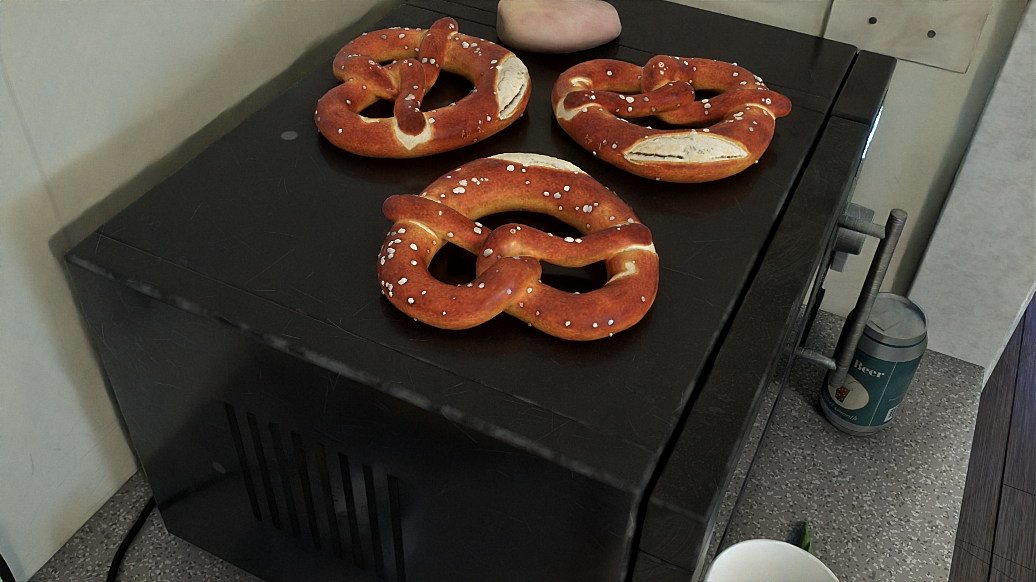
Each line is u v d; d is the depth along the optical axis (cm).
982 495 191.2
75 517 73.4
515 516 48.9
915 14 75.1
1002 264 83.2
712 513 42.9
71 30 58.4
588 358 49.1
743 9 81.7
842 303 95.4
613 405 46.8
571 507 46.2
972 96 77.4
